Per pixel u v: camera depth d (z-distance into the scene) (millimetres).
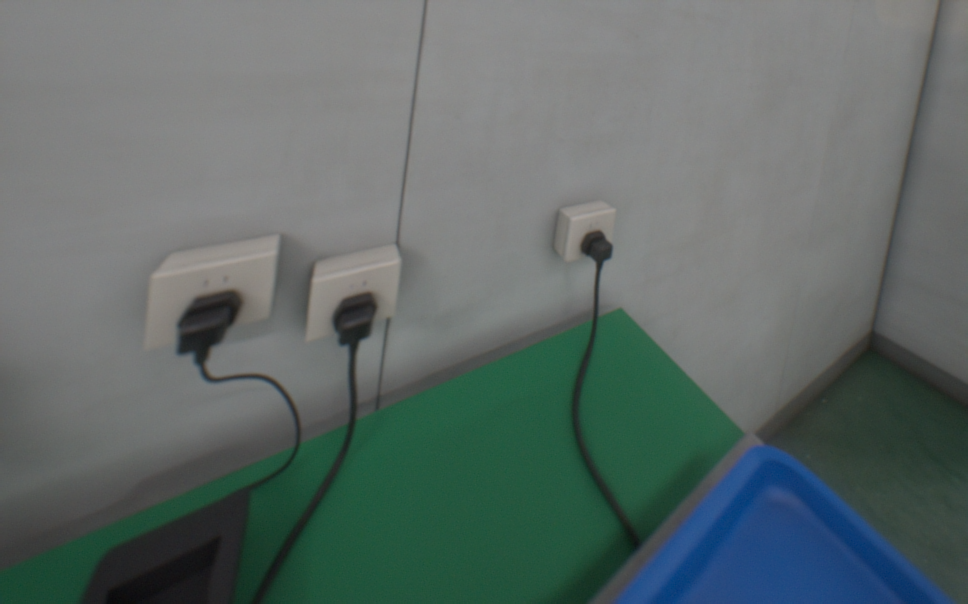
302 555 268
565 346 467
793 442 946
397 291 360
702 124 634
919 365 1169
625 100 532
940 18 1202
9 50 241
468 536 284
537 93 454
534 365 436
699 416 391
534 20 439
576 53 477
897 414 1043
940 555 749
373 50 353
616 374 433
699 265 684
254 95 310
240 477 310
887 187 1173
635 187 567
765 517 260
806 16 770
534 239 480
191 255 292
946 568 730
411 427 359
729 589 224
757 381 871
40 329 264
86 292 273
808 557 241
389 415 368
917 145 1221
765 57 709
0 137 244
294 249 340
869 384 1133
